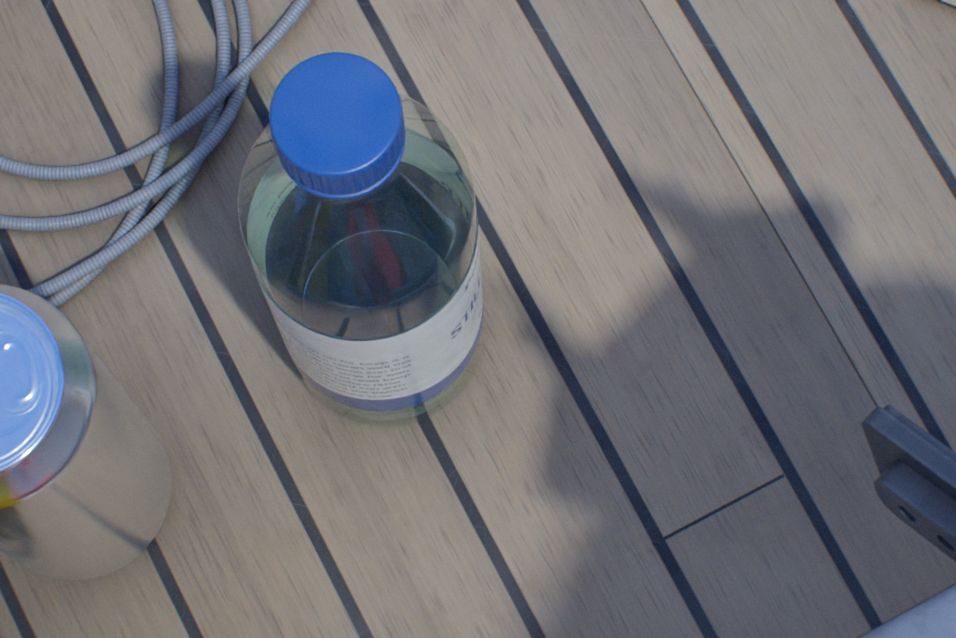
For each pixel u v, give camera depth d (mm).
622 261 789
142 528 735
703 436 772
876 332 781
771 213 793
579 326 784
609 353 781
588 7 815
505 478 770
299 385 780
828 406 774
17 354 617
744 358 779
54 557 703
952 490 488
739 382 777
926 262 787
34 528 653
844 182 795
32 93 811
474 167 800
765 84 806
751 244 790
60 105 809
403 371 694
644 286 787
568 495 768
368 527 767
